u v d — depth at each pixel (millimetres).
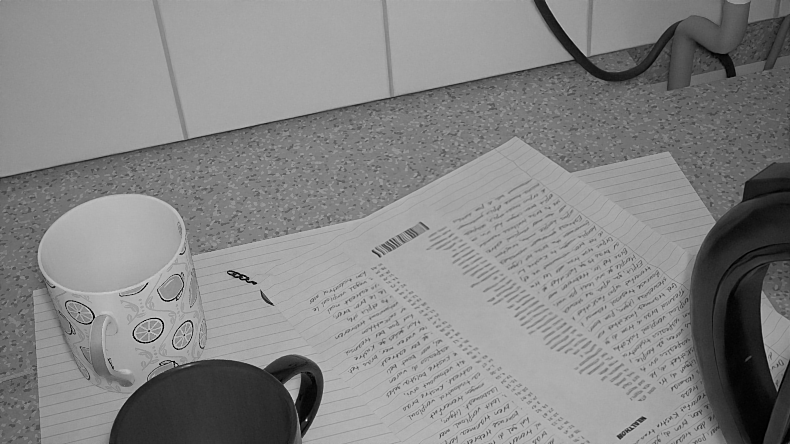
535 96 902
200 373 629
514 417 688
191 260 703
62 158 872
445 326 740
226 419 651
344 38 866
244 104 881
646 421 679
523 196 821
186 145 885
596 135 865
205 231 817
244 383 631
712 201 808
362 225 811
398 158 860
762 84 895
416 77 903
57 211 841
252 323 753
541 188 826
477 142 867
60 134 859
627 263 769
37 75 824
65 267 720
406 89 908
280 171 857
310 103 894
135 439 619
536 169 840
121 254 745
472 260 780
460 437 680
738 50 966
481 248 788
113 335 680
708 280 534
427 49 890
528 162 846
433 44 888
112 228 731
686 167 834
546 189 825
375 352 729
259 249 801
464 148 863
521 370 711
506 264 775
